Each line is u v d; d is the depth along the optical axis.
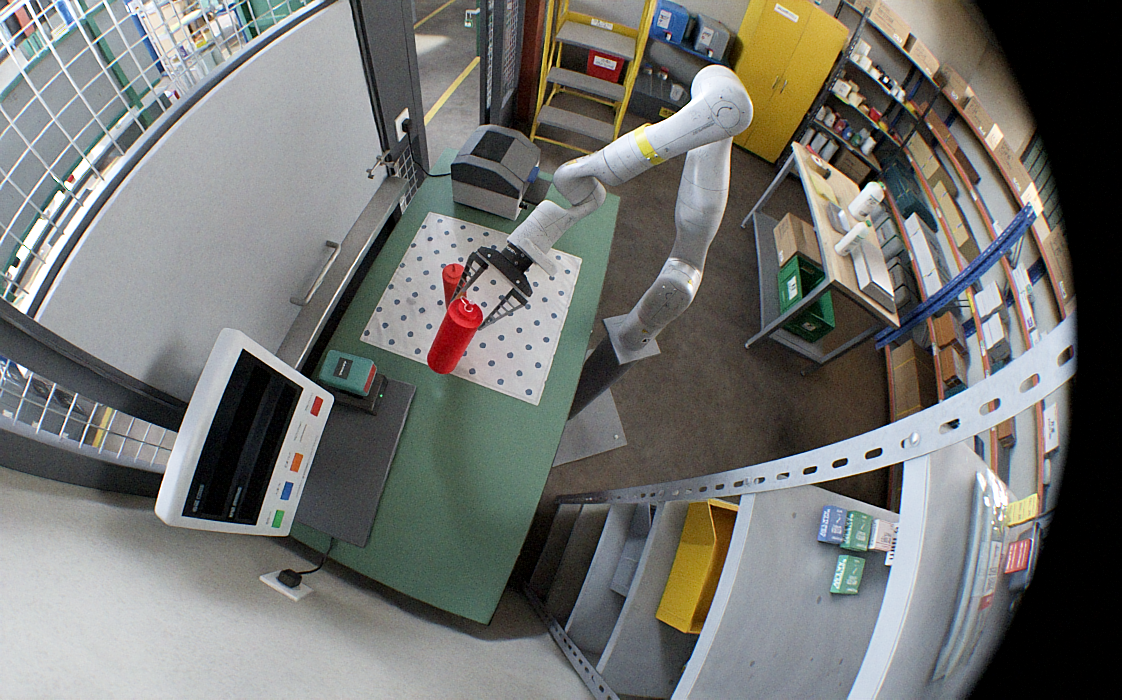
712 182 0.499
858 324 1.848
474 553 0.768
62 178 1.436
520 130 2.577
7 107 0.795
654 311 0.798
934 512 0.105
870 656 0.091
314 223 0.863
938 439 0.119
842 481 1.447
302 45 0.557
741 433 1.650
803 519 0.357
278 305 0.842
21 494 0.258
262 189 0.652
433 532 0.790
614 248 2.120
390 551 0.775
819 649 0.261
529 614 1.065
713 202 0.515
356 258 0.997
